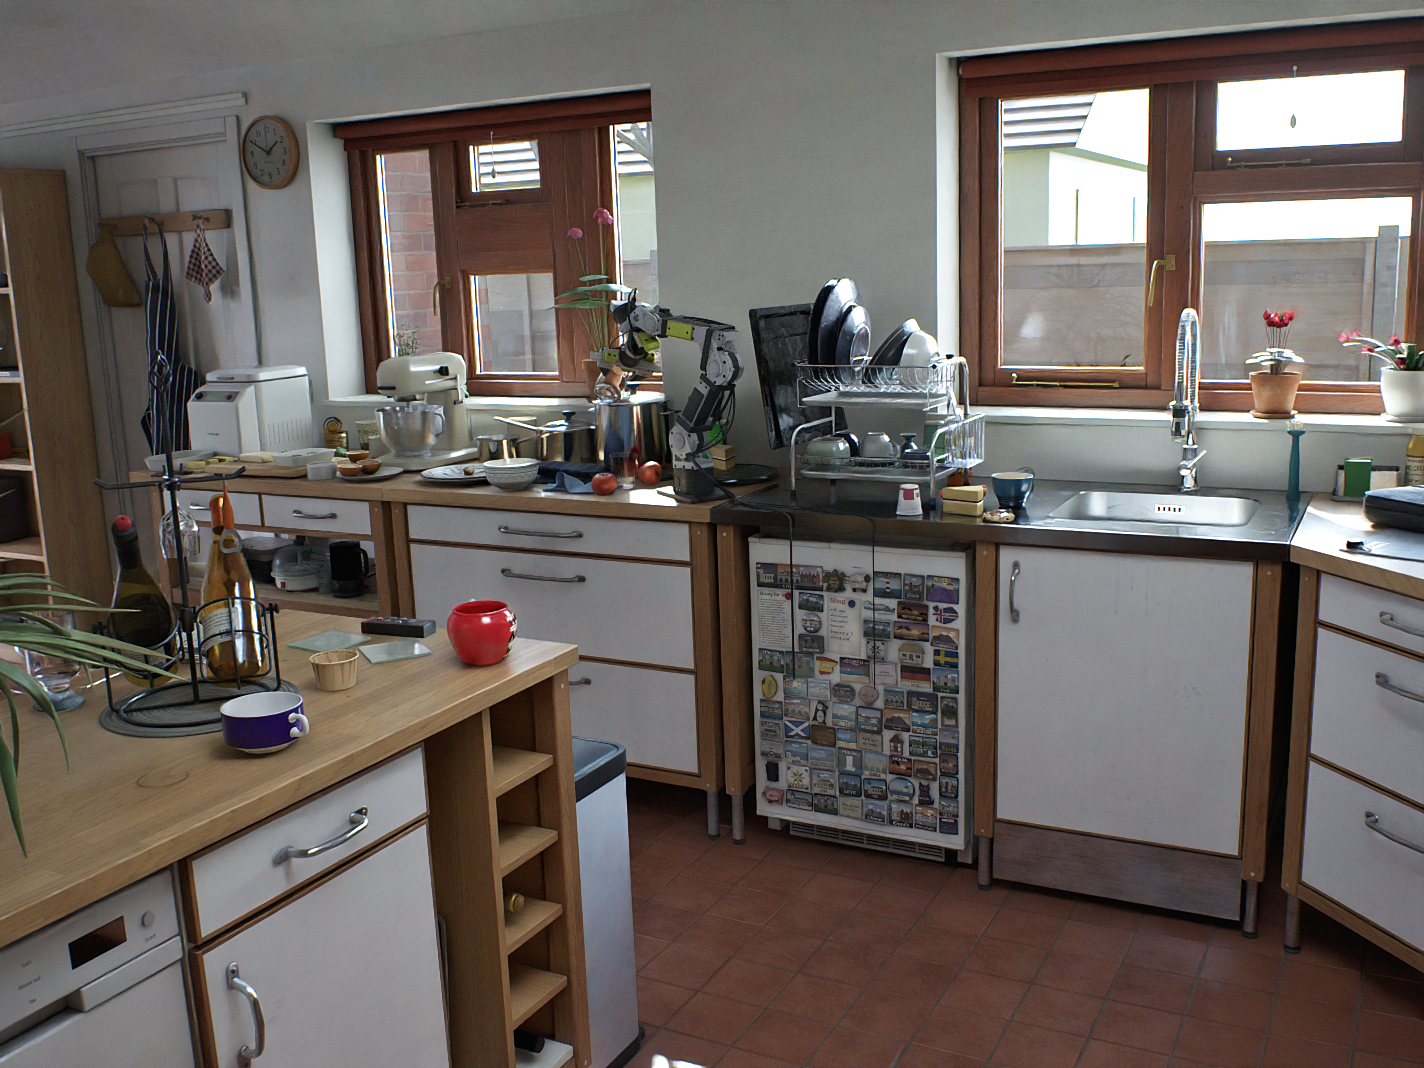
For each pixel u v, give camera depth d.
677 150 3.946
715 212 3.928
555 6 3.982
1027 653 3.078
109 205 5.175
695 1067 2.569
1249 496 3.278
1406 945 2.565
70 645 1.449
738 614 3.429
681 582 3.477
